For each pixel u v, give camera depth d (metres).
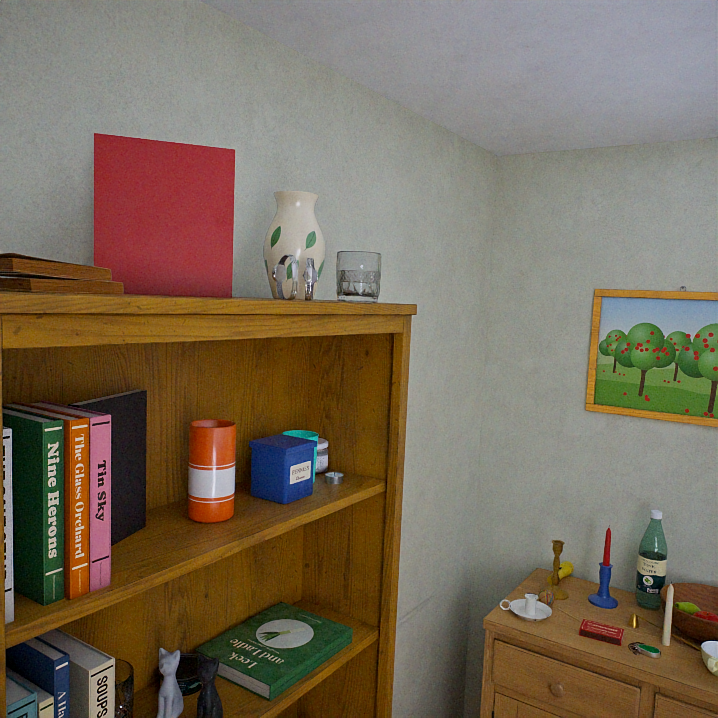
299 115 1.425
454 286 2.128
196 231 0.979
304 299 1.194
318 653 1.252
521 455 2.336
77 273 0.751
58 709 0.805
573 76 1.481
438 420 2.120
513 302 2.318
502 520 2.391
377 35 1.297
